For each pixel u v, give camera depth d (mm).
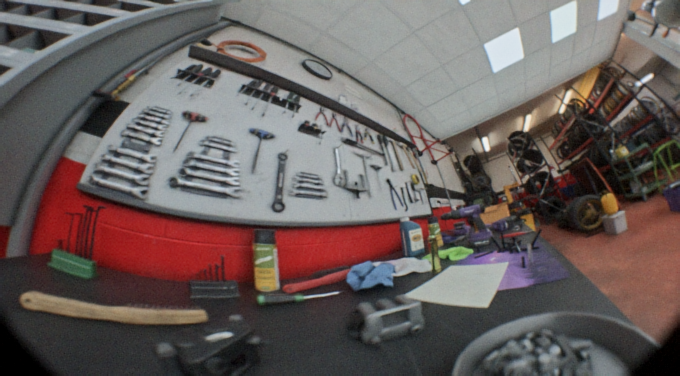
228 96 562
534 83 1363
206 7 400
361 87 1690
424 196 1287
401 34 1113
